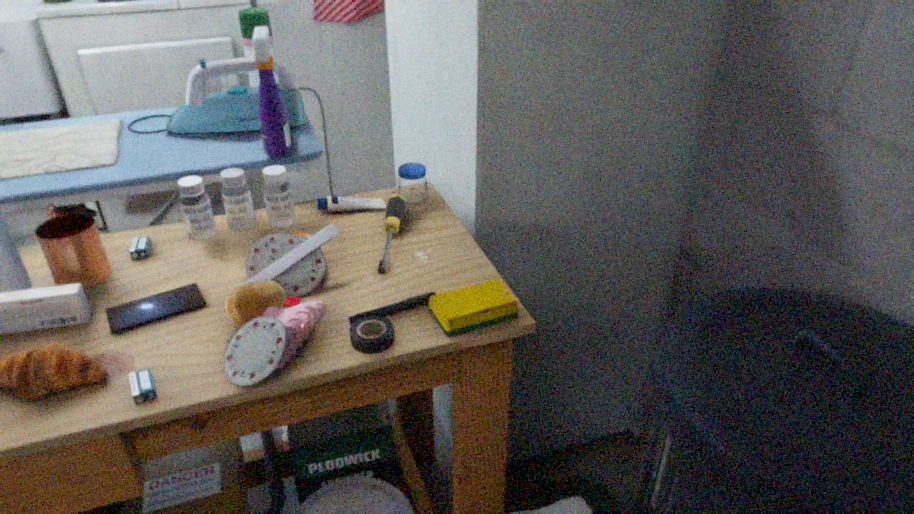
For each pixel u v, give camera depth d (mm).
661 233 1448
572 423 1686
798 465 733
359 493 1387
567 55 1147
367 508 1356
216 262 1108
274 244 1046
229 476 1217
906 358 871
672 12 1176
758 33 1165
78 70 2319
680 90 1269
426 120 1439
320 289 1042
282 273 1033
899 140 957
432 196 1308
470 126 1183
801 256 1167
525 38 1104
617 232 1402
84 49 2274
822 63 1054
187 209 1131
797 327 925
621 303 1519
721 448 765
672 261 1506
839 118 1045
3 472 801
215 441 915
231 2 2372
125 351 918
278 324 884
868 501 699
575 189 1304
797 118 1120
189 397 843
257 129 1371
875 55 967
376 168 2884
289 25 2463
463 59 1153
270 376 875
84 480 848
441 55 1261
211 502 1170
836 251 1097
